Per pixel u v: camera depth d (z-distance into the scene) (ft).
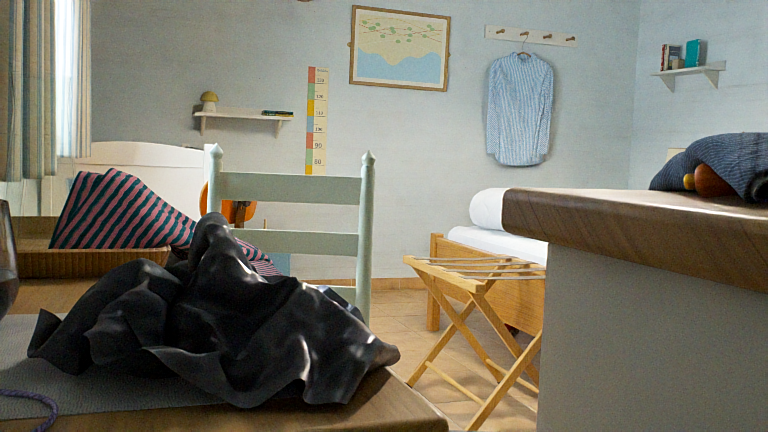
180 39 13.601
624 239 1.066
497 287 9.983
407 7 15.063
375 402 1.307
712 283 0.975
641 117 16.951
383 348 1.368
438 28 15.309
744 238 0.861
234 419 1.199
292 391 1.339
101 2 13.079
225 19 13.843
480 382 9.441
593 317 1.220
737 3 14.331
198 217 9.981
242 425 1.174
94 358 1.250
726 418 0.951
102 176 2.536
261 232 5.124
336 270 15.092
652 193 1.377
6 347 1.537
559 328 1.314
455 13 15.442
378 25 14.855
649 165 16.682
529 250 9.586
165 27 13.490
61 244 2.446
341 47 14.668
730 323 0.946
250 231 5.121
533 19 16.090
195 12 13.645
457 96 15.645
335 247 5.127
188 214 9.931
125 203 2.536
